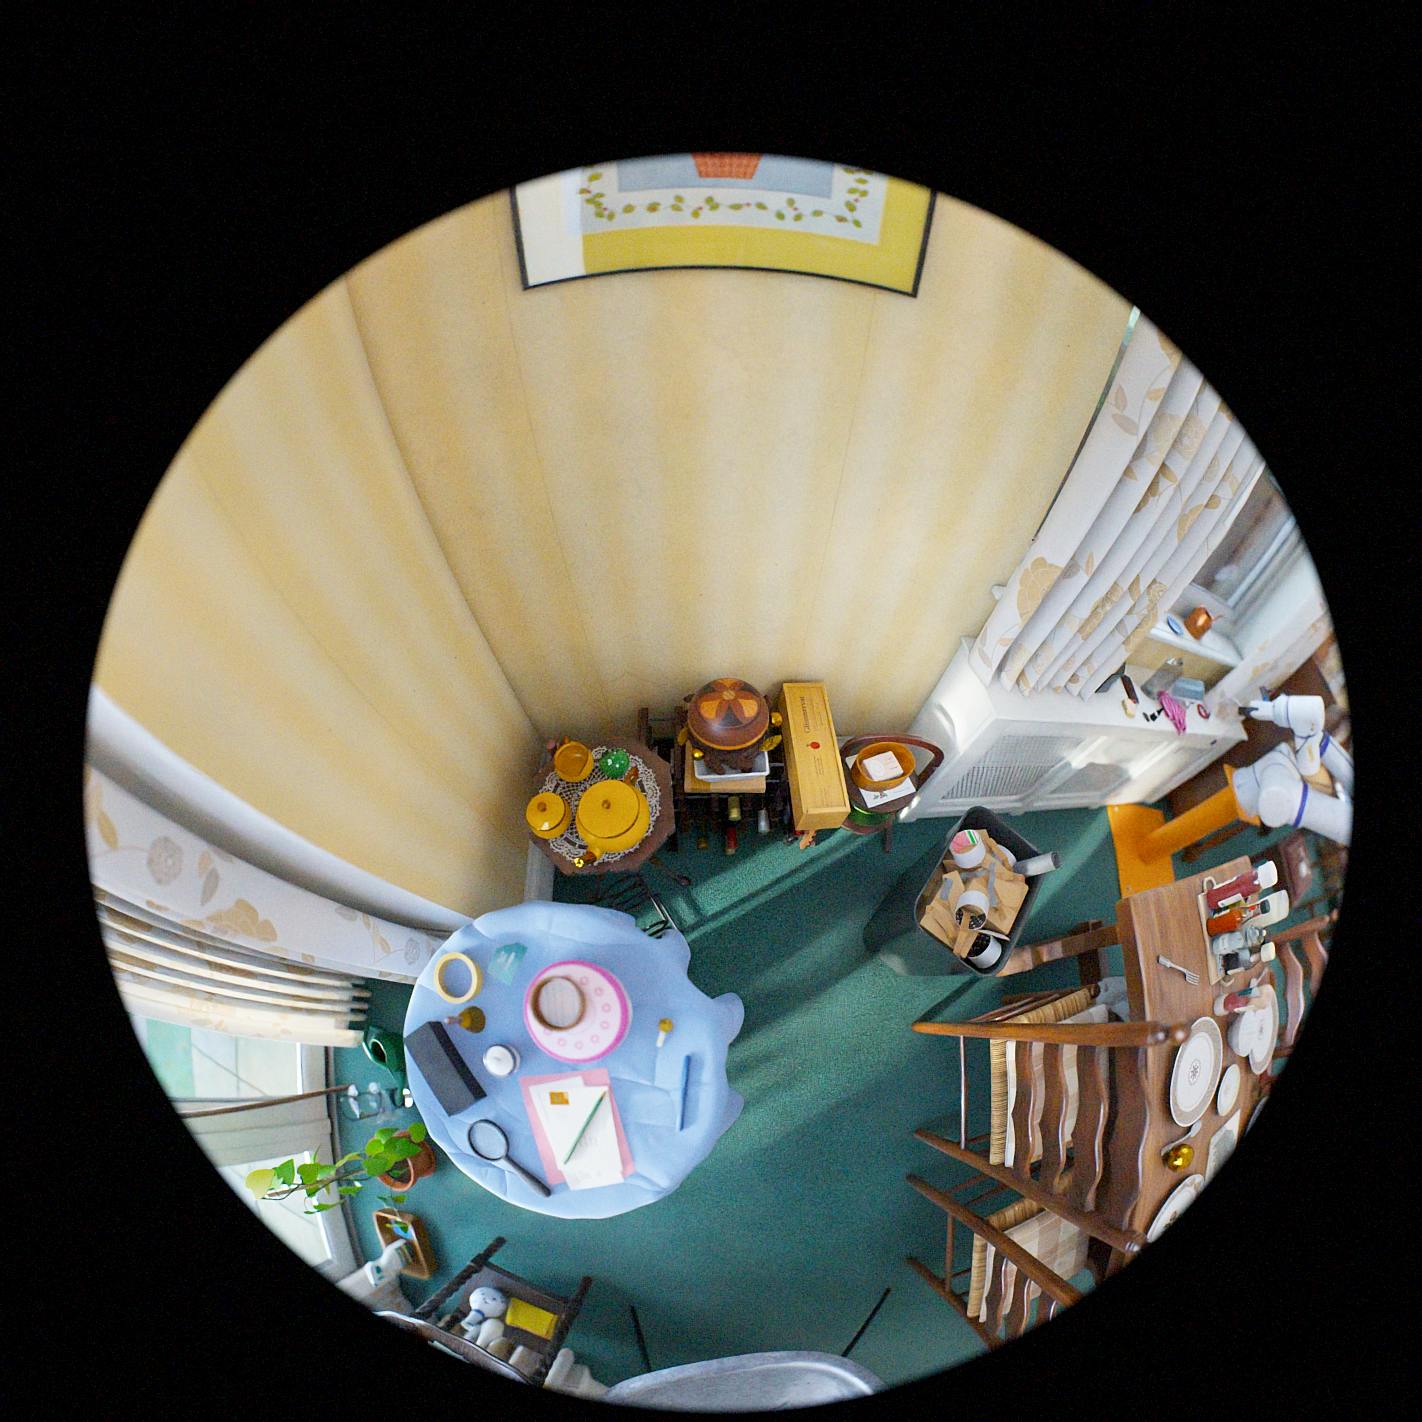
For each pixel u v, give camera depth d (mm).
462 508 653
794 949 1346
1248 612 815
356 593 500
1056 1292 234
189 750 232
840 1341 627
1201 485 345
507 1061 592
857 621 1000
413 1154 804
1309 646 525
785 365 474
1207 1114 385
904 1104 1105
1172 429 282
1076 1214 336
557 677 1142
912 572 856
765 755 1060
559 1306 598
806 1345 629
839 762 1061
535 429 543
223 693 277
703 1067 638
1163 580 564
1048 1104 535
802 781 1042
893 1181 976
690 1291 780
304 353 204
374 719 584
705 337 430
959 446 569
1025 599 727
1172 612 952
